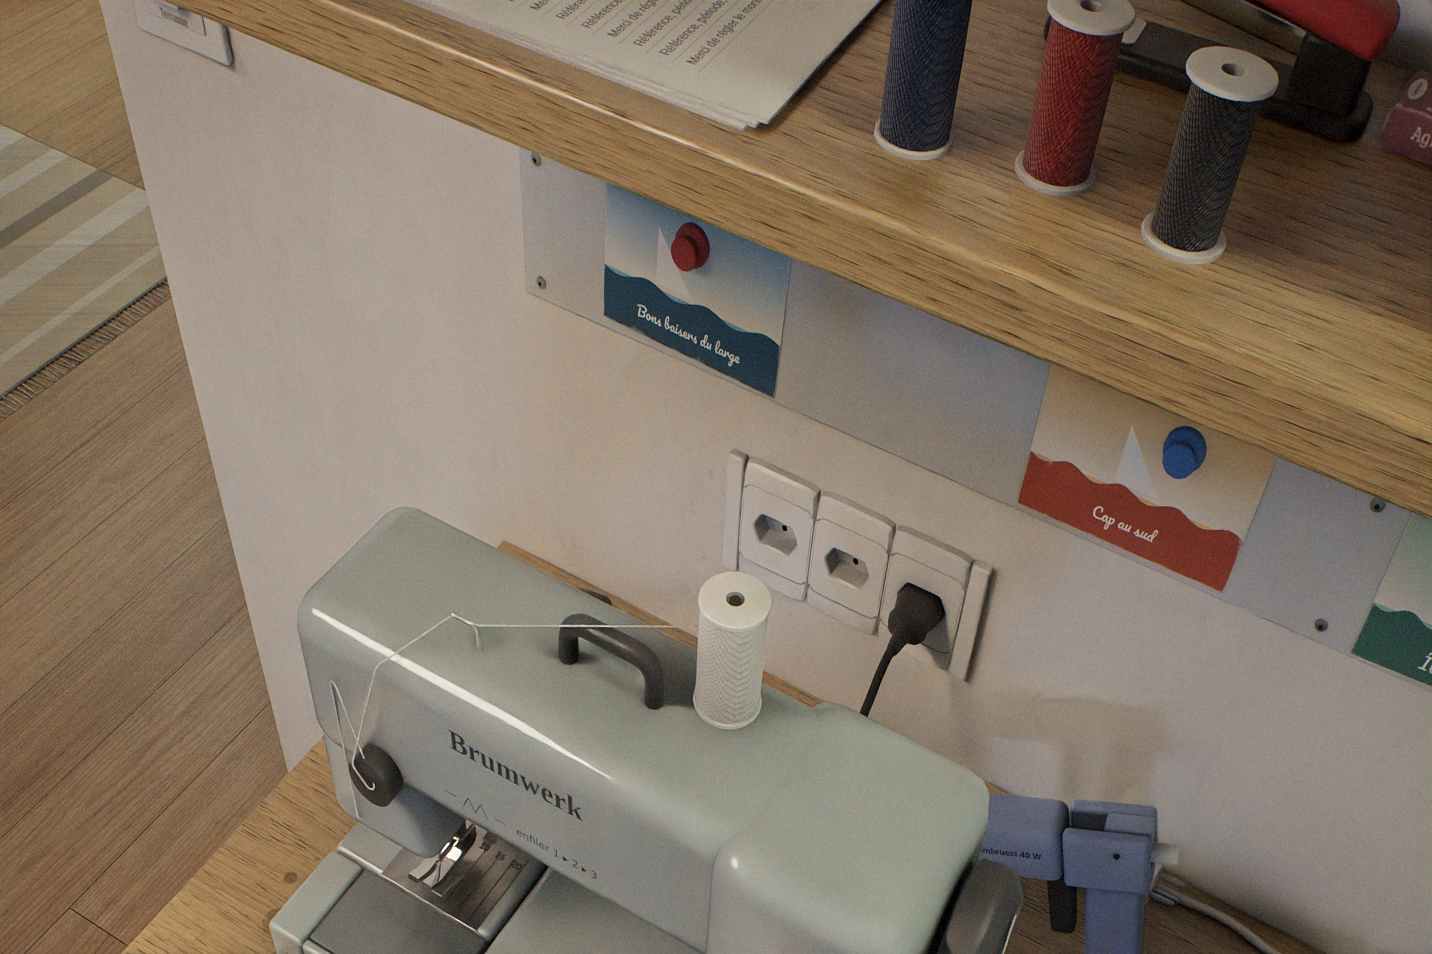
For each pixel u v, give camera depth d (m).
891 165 0.553
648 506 1.050
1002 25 0.629
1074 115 0.528
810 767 0.635
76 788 1.954
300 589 1.365
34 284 2.606
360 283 1.064
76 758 1.984
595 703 0.649
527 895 0.863
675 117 0.563
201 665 2.100
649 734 0.640
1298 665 0.848
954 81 0.541
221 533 2.266
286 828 0.974
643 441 1.013
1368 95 0.595
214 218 1.104
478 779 0.679
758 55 0.590
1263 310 0.511
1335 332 0.506
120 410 2.425
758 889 0.604
